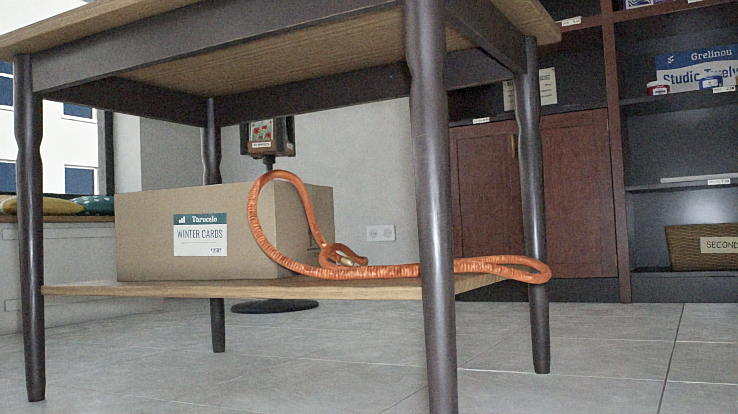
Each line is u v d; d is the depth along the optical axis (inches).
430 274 32.68
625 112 101.84
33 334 49.83
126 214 51.88
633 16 93.91
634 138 105.98
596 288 97.25
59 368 63.45
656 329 70.17
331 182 136.67
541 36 52.94
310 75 62.43
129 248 51.69
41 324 50.35
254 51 53.51
